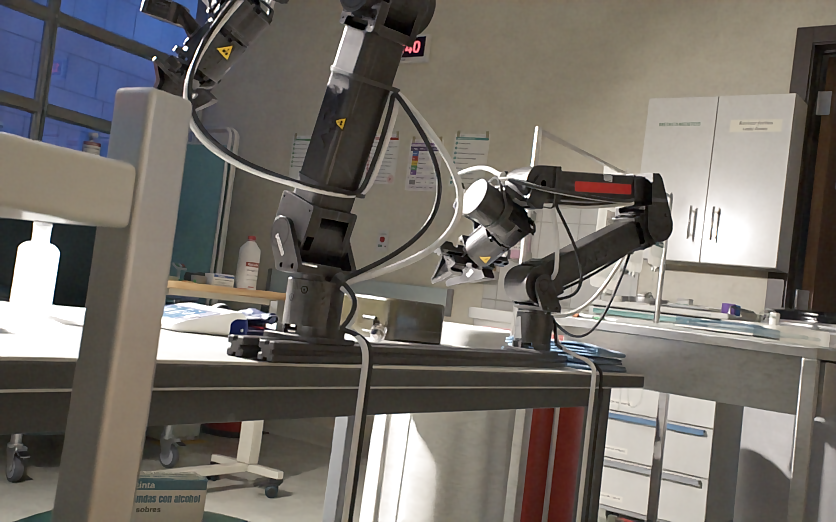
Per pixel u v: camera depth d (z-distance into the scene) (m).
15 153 0.305
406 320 1.754
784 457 2.788
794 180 3.806
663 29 4.268
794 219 3.859
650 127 4.036
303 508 3.575
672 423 3.568
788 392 1.713
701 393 1.799
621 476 3.657
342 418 2.014
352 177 0.976
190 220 5.395
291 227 0.962
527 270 1.483
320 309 0.955
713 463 3.504
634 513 3.625
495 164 4.687
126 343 0.346
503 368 1.305
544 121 4.558
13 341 0.787
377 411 1.124
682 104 3.968
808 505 2.730
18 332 0.886
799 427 1.582
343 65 0.953
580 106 4.457
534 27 4.651
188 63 1.137
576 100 4.473
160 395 0.847
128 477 0.352
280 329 0.972
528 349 1.481
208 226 5.305
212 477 3.849
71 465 0.347
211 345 1.022
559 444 2.483
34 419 0.746
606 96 4.387
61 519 0.347
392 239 4.999
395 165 5.041
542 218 4.496
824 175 3.976
